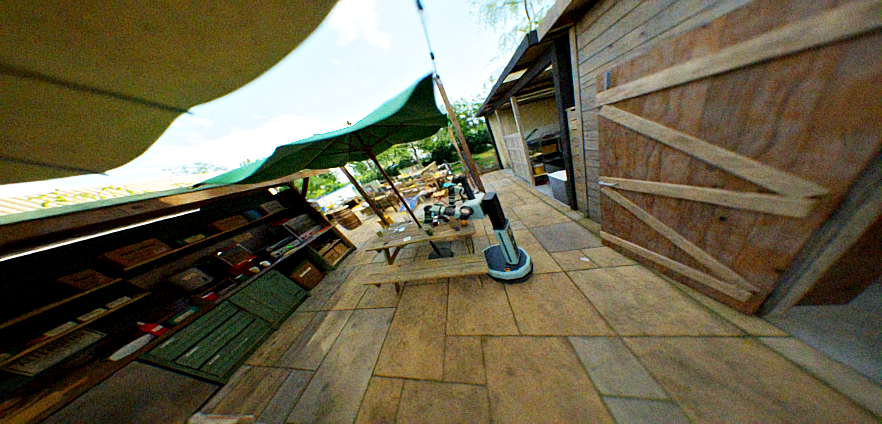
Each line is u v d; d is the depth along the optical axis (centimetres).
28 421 96.3
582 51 131.6
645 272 135.4
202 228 222.5
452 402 100.7
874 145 49.9
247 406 134.2
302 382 138.3
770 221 73.1
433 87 72.3
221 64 49.4
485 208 133.9
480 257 161.7
